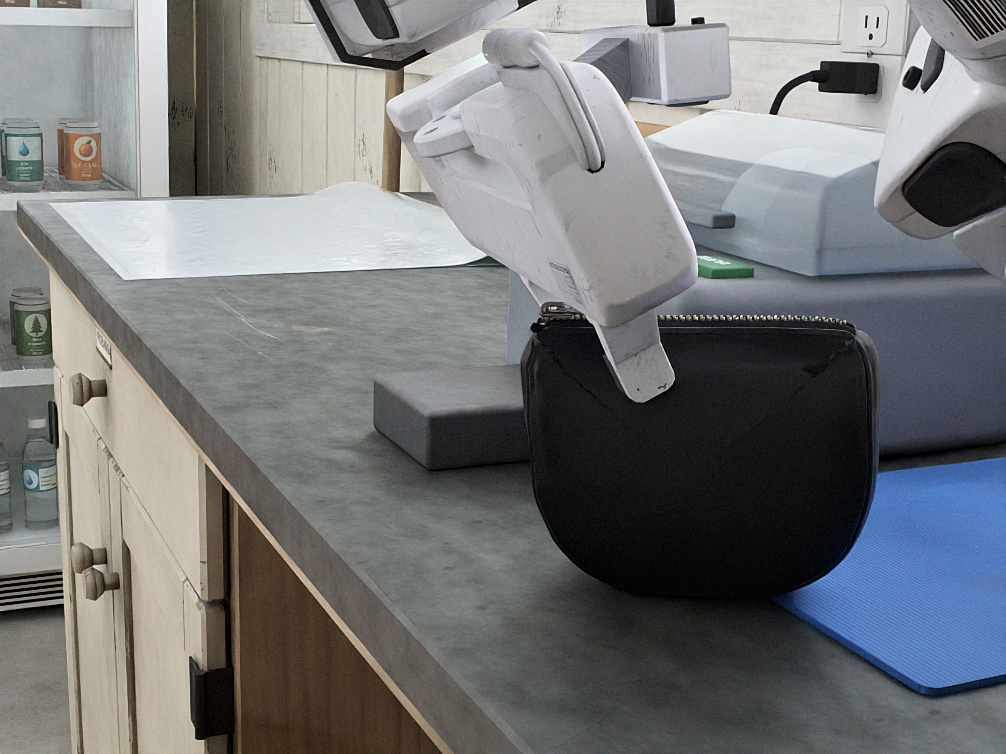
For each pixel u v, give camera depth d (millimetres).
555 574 551
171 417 863
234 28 2813
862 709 447
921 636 496
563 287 453
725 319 521
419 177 1957
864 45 1013
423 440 671
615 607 521
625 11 1513
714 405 501
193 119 3170
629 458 513
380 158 2093
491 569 554
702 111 1309
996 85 308
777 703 449
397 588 532
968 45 298
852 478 495
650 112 1387
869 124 1016
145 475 1128
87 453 1424
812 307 665
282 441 712
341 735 1021
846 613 514
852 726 435
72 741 1732
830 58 1115
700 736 427
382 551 568
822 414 492
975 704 452
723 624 509
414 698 499
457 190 559
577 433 516
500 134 426
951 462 715
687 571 518
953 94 328
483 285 1160
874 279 685
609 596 531
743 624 509
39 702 2326
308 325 985
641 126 1233
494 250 546
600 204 416
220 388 809
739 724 435
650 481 512
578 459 518
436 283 1161
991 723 440
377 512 614
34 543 2569
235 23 2804
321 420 752
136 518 1184
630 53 494
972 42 296
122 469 1230
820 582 543
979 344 715
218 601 973
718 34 468
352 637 562
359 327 984
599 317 430
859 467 494
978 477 682
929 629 502
